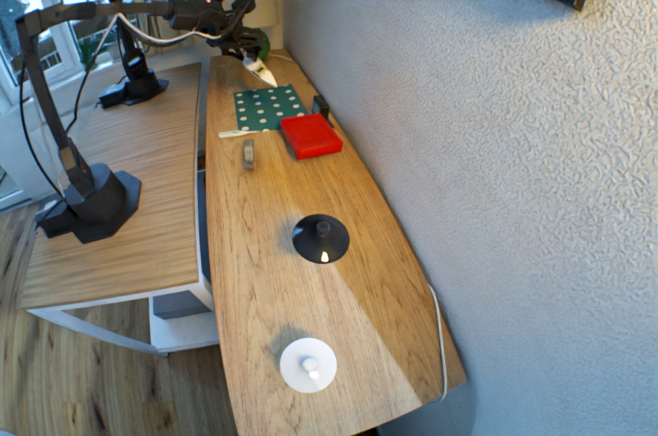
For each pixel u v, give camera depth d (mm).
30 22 138
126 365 960
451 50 285
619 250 118
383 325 414
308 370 282
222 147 665
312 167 630
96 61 1049
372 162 633
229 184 586
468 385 364
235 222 525
